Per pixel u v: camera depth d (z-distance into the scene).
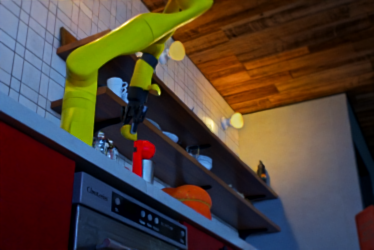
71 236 1.062
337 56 3.563
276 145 4.189
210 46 3.523
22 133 0.982
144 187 1.337
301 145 4.068
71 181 1.096
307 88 4.001
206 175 2.782
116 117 2.143
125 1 2.902
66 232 1.050
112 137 2.352
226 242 1.861
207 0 1.414
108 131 2.288
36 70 2.065
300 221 3.862
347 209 3.706
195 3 1.408
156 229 1.368
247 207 3.334
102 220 1.152
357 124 4.485
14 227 0.919
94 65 1.304
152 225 1.352
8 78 1.906
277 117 4.274
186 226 1.592
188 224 1.609
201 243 1.674
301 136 4.095
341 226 3.688
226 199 3.191
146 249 1.310
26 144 0.987
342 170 3.821
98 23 2.584
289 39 3.405
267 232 3.963
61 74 2.219
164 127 2.863
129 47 1.347
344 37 3.355
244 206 3.316
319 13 3.140
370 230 2.834
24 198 0.955
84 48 1.319
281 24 3.254
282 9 3.117
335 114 4.003
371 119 4.451
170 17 1.384
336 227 3.705
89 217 1.109
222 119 4.065
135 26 1.352
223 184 2.956
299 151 4.060
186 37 3.429
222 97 4.187
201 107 3.722
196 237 1.646
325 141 3.970
